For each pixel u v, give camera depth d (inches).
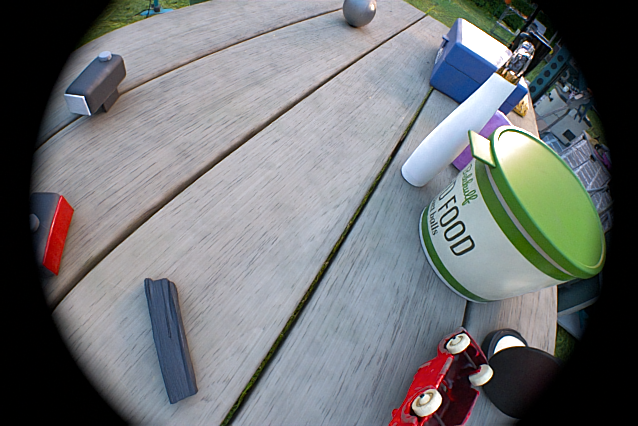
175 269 7.13
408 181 12.03
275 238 8.59
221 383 6.02
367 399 6.79
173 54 12.15
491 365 7.37
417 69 19.91
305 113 12.55
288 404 6.20
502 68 7.45
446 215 9.03
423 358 7.88
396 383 7.24
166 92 10.62
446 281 9.50
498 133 7.94
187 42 13.02
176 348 5.80
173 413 5.31
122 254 6.84
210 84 11.69
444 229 9.05
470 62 16.42
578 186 8.45
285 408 6.13
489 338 8.65
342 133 12.58
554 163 8.60
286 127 11.61
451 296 9.47
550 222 6.36
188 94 10.93
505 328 8.91
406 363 7.65
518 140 8.41
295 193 9.82
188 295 6.88
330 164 11.21
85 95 7.52
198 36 13.61
